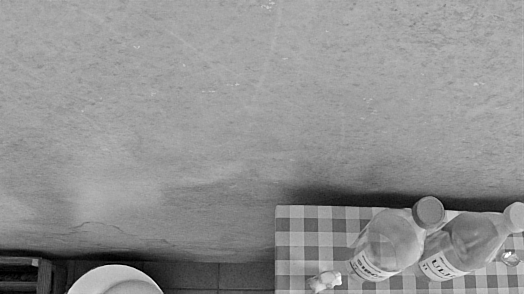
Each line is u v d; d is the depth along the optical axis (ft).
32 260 3.822
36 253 4.142
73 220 2.874
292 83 1.308
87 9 0.879
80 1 0.844
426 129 1.597
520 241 2.258
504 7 0.867
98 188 2.233
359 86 1.318
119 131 1.584
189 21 0.984
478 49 1.062
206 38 1.063
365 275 1.908
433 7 0.914
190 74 1.235
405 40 1.062
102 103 1.358
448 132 1.609
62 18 0.892
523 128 1.509
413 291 2.144
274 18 0.991
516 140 1.622
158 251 4.054
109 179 2.106
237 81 1.290
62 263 4.546
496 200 2.449
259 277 4.680
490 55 1.081
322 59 1.175
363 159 1.920
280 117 1.537
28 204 2.444
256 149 1.818
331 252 2.162
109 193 2.326
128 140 1.671
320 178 2.170
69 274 4.524
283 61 1.187
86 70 1.147
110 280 4.355
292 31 1.046
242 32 1.045
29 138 1.551
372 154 1.862
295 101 1.422
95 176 2.051
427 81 1.261
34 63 1.060
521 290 2.189
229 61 1.179
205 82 1.286
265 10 0.959
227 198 2.484
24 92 1.206
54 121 1.440
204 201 2.532
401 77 1.250
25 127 1.451
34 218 2.778
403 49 1.105
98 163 1.887
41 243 3.638
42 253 4.143
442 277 1.917
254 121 1.565
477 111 1.421
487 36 0.996
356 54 1.144
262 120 1.558
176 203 2.558
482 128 1.549
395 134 1.656
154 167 1.980
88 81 1.209
